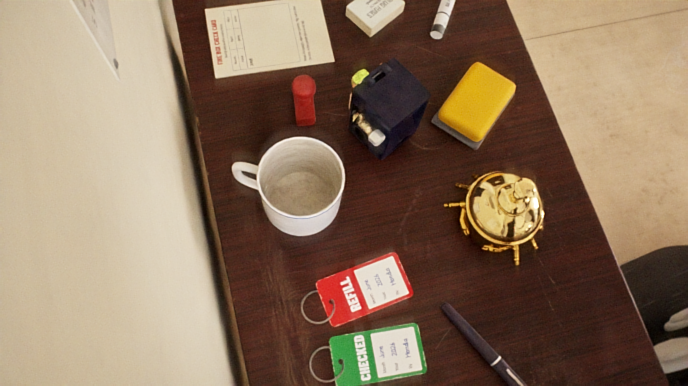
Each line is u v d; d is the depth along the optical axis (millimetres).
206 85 683
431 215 649
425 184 661
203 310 503
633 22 1707
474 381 591
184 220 514
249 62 697
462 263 633
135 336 268
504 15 750
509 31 742
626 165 1543
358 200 648
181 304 404
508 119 698
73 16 289
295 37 713
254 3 726
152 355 291
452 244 639
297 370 582
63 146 227
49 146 211
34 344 162
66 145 231
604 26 1694
